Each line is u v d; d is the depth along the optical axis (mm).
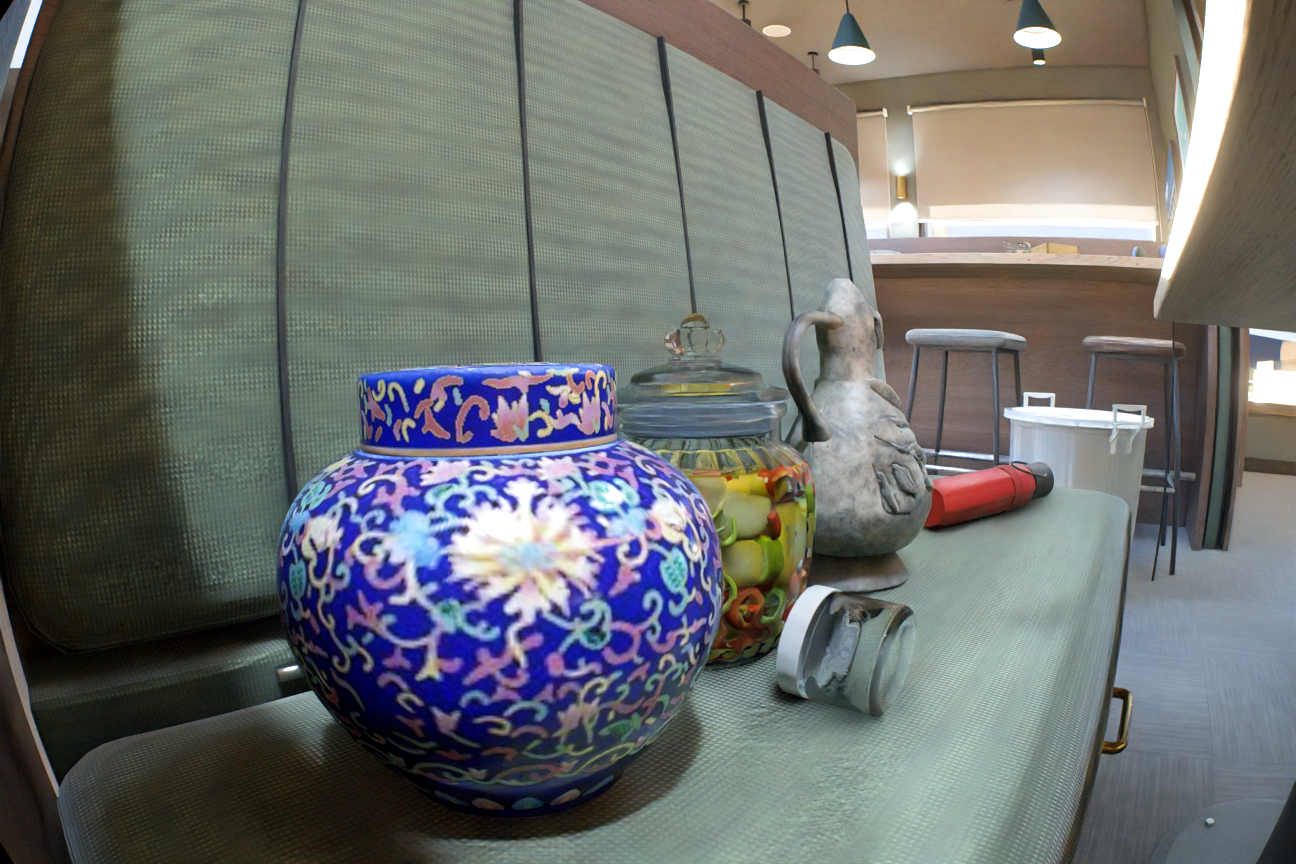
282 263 356
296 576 195
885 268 2827
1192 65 1840
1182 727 944
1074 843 225
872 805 239
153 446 295
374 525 188
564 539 193
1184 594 1621
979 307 2911
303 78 361
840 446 473
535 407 217
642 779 259
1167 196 3557
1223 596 1548
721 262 716
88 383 266
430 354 443
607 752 209
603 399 240
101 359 272
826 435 475
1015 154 4607
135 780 204
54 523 246
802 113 947
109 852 157
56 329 250
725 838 221
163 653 318
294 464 359
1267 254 283
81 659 282
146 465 292
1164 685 1121
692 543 225
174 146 298
